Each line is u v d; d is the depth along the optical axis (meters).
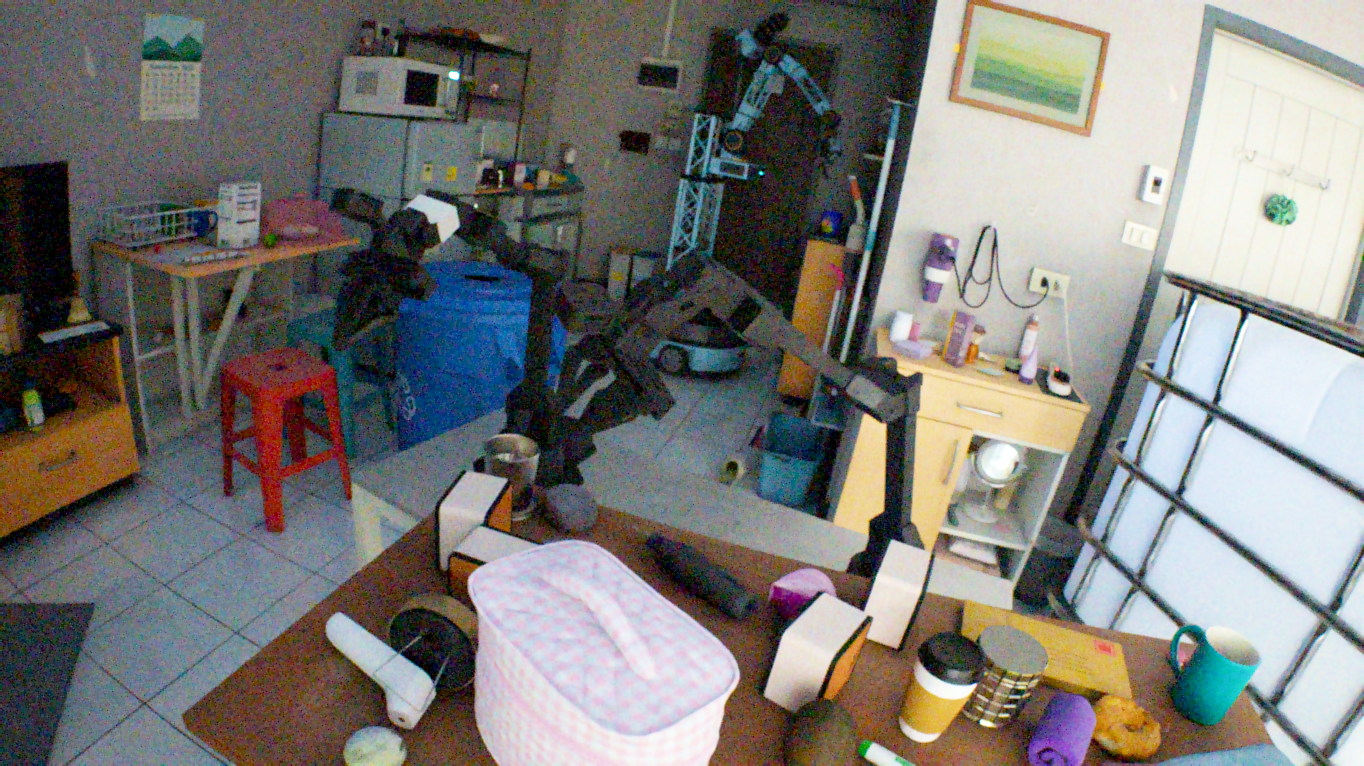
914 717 0.556
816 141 4.369
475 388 1.804
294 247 2.030
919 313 2.083
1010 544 1.842
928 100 1.901
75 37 1.448
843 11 4.081
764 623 0.715
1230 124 1.723
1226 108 1.714
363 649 0.525
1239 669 0.551
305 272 2.826
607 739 0.379
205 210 1.965
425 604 0.526
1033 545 1.971
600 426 0.672
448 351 1.739
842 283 2.715
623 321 0.632
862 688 0.631
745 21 4.260
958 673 0.523
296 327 2.098
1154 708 0.612
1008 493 2.023
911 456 0.873
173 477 1.821
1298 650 0.840
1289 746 0.798
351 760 0.417
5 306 1.225
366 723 0.483
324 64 2.575
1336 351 0.925
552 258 1.025
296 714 0.469
